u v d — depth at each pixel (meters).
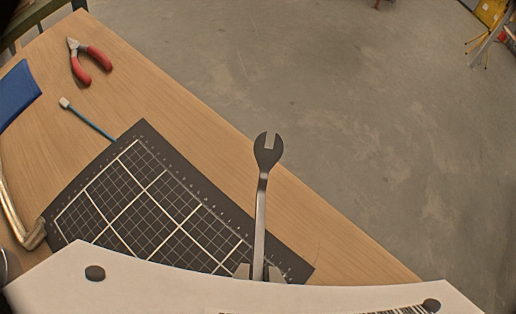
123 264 0.062
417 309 0.055
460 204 1.408
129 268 0.061
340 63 1.771
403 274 0.251
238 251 0.232
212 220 0.241
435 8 3.481
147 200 0.236
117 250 0.207
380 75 1.819
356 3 2.438
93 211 0.218
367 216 1.241
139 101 0.291
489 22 4.844
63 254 0.055
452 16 3.674
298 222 0.260
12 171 0.208
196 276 0.066
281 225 0.255
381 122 1.570
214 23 1.739
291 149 1.337
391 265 0.254
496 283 1.168
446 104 1.894
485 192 1.524
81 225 0.208
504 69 3.341
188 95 0.308
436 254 1.205
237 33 1.718
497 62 3.341
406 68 1.981
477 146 1.752
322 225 0.263
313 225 0.261
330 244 0.254
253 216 0.254
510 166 1.801
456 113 1.878
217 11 1.829
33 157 0.225
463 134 1.764
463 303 0.055
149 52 1.493
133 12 1.696
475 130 1.856
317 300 0.062
